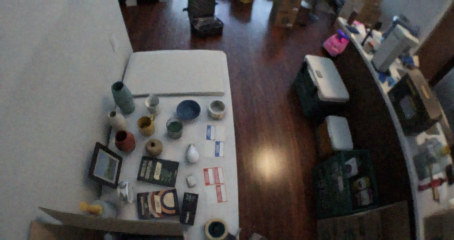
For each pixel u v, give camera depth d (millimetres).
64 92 646
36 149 502
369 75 1327
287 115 1934
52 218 547
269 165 1713
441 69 1132
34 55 459
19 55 397
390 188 1057
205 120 1084
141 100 1154
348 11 2236
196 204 823
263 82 2125
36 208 475
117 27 1086
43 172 530
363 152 1271
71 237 582
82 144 793
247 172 1695
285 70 2211
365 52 1141
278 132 1853
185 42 2440
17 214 390
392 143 1082
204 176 950
